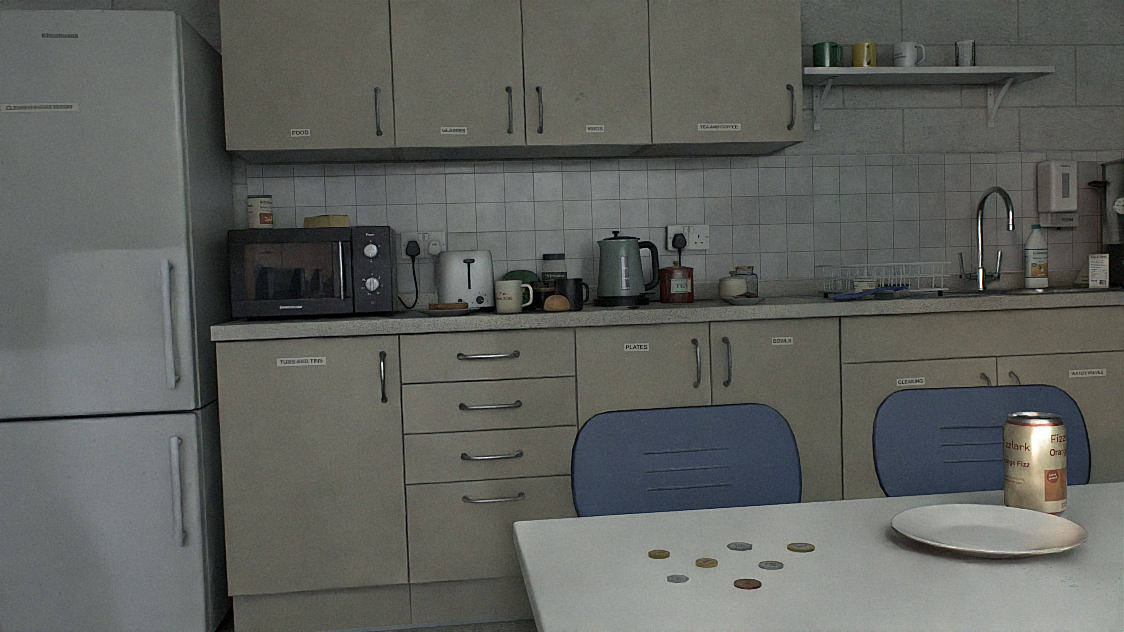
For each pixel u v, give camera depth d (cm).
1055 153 359.0
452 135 299.7
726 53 309.7
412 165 329.2
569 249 337.3
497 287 283.7
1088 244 362.2
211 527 277.0
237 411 269.7
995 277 345.1
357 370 273.4
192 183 270.4
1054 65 358.6
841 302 286.7
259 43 291.2
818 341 290.5
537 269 336.1
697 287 342.7
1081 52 359.8
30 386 257.7
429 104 298.4
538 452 281.0
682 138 309.0
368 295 286.4
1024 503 110.8
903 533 99.9
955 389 182.2
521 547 106.3
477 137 300.7
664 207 340.9
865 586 89.8
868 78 336.5
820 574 93.7
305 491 273.0
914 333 294.3
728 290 311.6
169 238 260.7
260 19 291.0
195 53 279.5
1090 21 359.7
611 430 165.5
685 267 320.5
